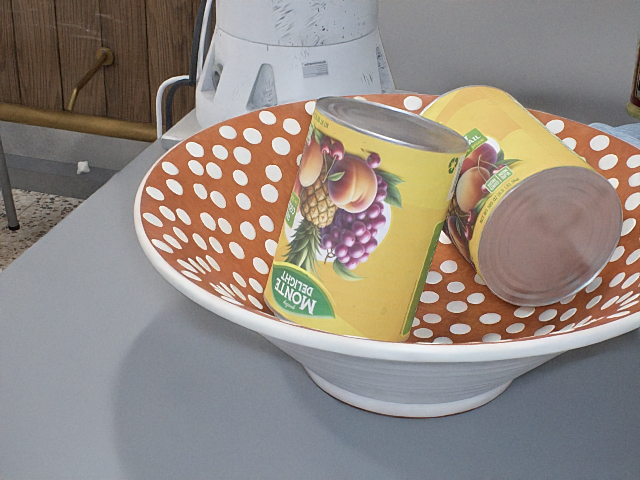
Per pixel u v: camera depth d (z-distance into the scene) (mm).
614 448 580
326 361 538
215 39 875
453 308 648
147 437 582
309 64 837
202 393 615
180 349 650
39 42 2880
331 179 564
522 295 596
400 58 1061
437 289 664
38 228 2719
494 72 1033
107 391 615
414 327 633
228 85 858
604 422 598
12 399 608
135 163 860
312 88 841
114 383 622
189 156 652
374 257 567
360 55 855
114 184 829
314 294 576
